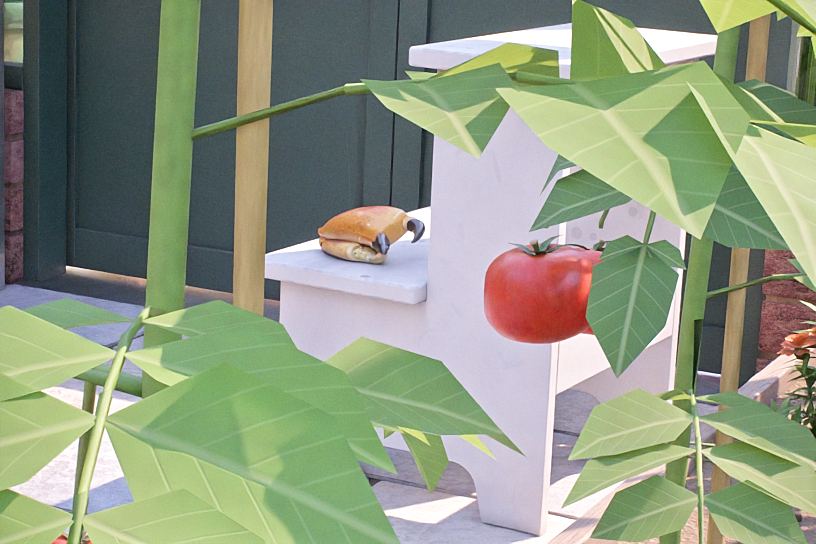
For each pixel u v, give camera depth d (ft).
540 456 6.605
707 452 3.210
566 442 7.720
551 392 6.565
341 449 1.508
